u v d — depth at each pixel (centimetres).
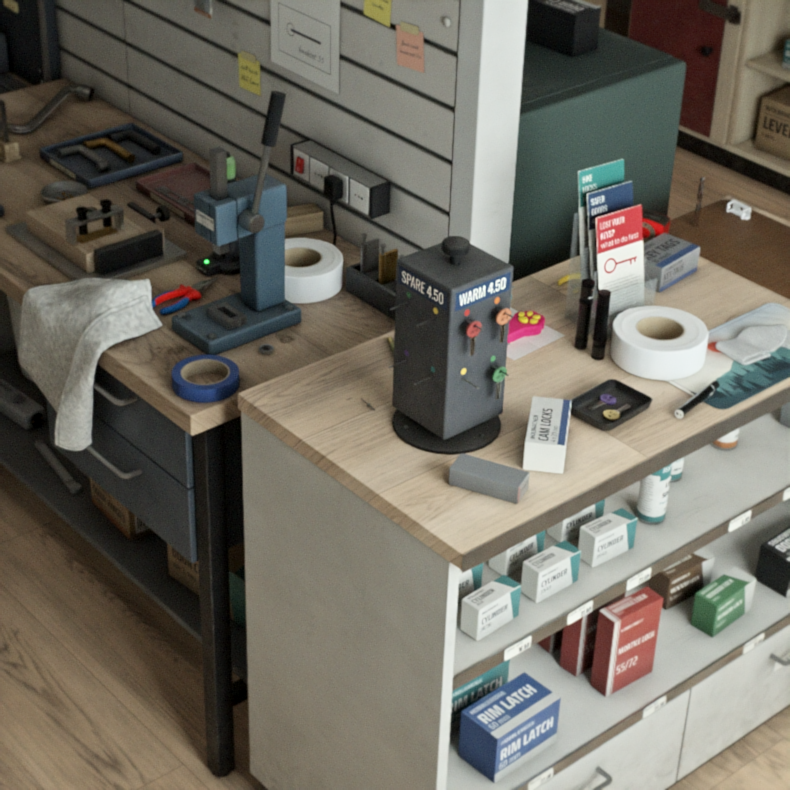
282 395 269.0
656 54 334.8
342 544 260.4
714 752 319.5
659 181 342.7
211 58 344.8
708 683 305.3
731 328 290.9
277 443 265.5
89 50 382.6
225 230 282.8
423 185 304.9
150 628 360.6
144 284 297.0
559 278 304.9
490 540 238.3
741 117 557.1
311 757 292.4
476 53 282.0
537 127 310.7
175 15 349.9
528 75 323.4
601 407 268.0
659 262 300.5
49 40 390.1
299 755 295.7
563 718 290.9
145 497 304.4
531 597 273.6
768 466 308.1
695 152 577.6
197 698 342.6
